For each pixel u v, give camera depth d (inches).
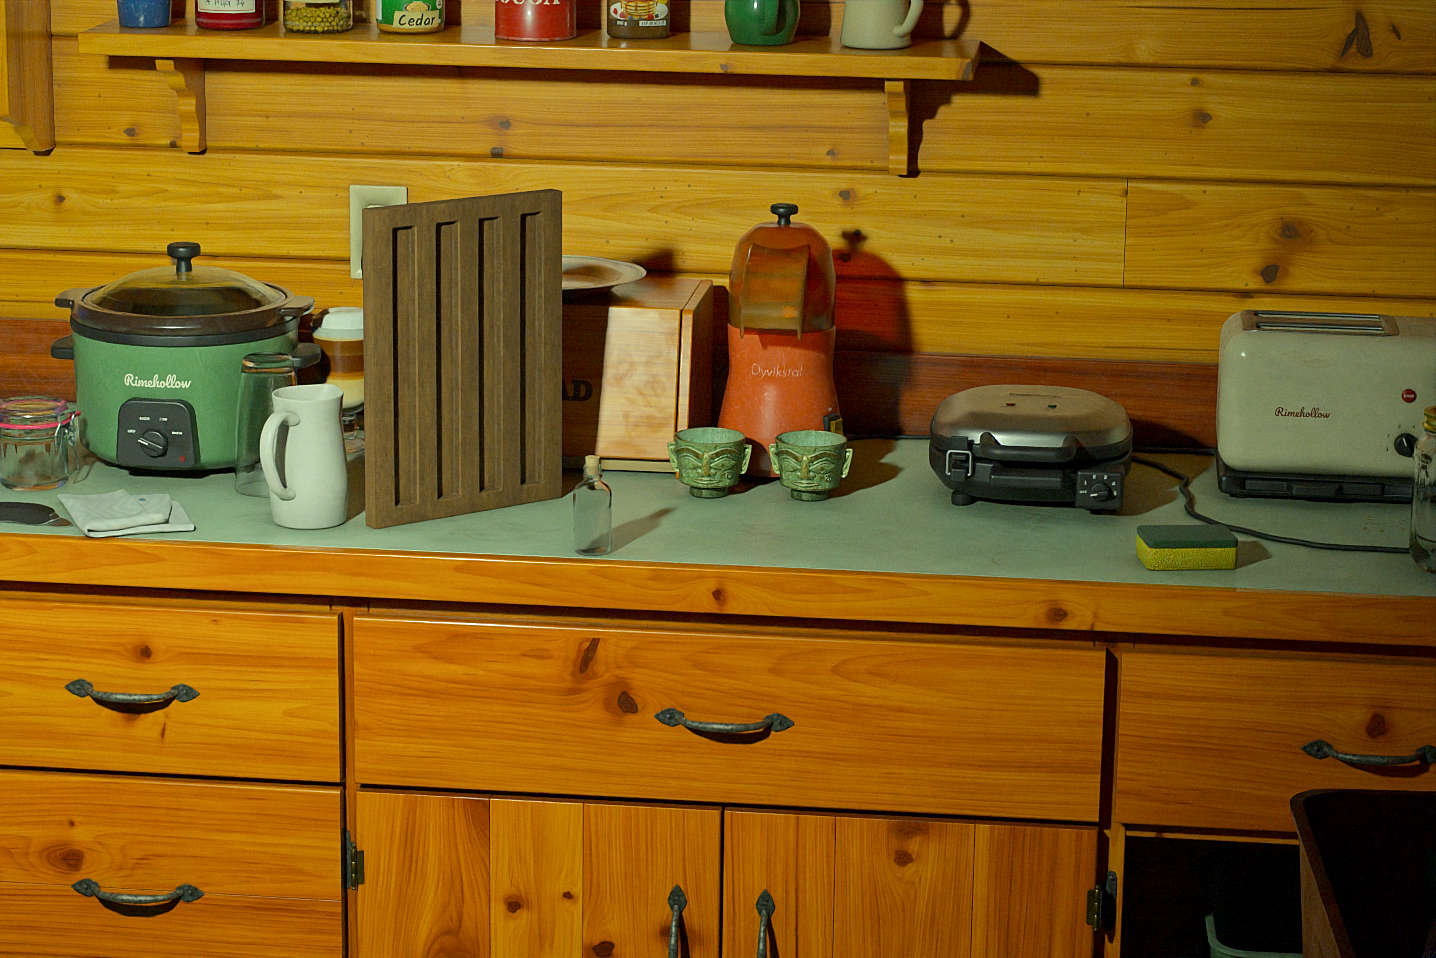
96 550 141.11
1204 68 156.44
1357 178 156.44
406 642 141.13
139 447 149.36
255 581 140.64
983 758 139.48
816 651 139.20
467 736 141.81
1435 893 85.33
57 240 164.24
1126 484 152.64
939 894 141.09
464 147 160.86
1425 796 90.11
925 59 150.50
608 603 139.13
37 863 145.40
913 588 137.51
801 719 139.97
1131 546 142.49
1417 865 90.43
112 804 144.36
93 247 164.14
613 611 140.63
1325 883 83.71
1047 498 147.37
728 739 140.53
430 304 142.74
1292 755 137.95
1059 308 159.47
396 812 142.98
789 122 158.82
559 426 148.03
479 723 141.61
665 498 149.10
